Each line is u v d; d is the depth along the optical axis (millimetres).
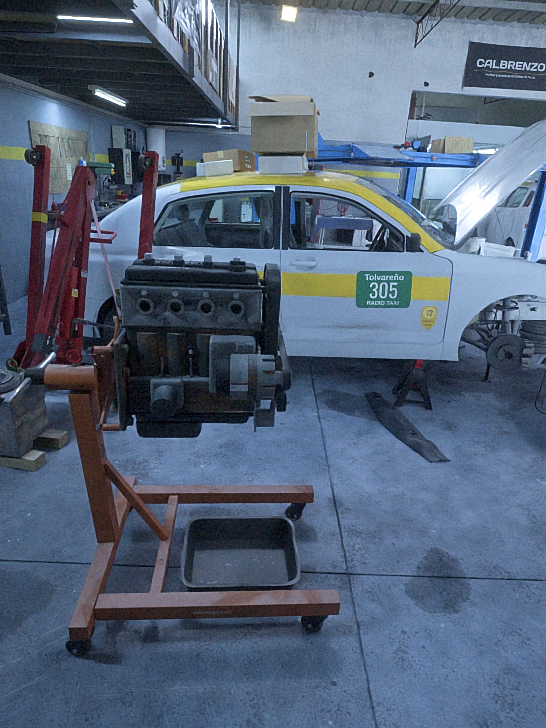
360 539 2158
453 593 1902
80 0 2743
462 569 2022
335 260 3121
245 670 1564
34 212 3178
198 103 6707
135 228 3301
